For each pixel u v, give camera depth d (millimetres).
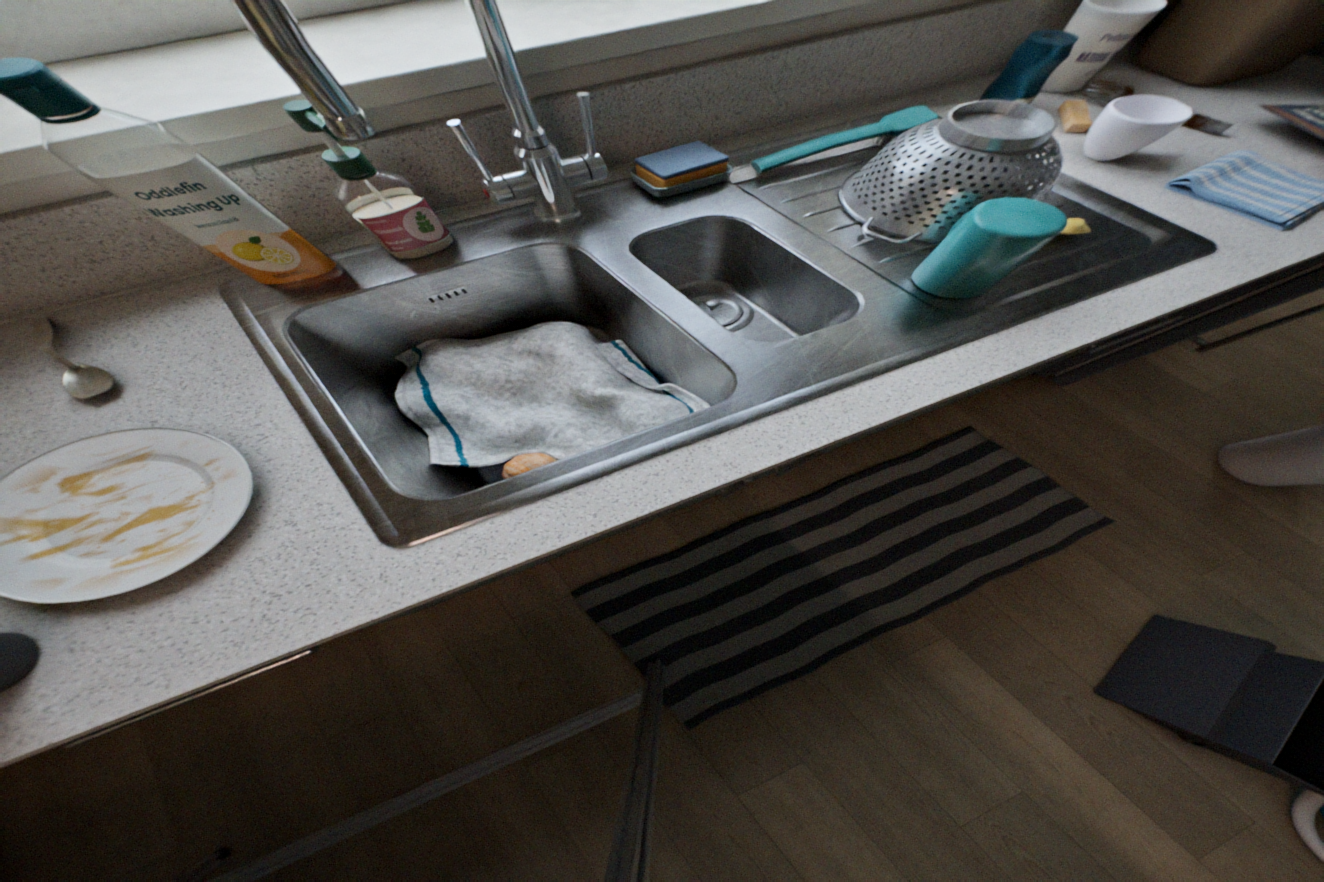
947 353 407
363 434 385
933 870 890
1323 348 1462
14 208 365
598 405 543
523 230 484
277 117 363
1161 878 881
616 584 1136
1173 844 904
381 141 409
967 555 1164
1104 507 1225
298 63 216
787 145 550
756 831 920
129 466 355
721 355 405
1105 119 489
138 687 291
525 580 1152
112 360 412
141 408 388
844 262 457
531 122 382
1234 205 487
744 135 560
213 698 1038
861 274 450
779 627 1090
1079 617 1099
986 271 396
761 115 544
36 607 314
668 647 1073
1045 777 956
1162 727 995
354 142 404
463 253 469
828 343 410
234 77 365
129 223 395
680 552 1171
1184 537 1186
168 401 391
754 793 948
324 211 451
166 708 355
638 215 494
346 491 348
